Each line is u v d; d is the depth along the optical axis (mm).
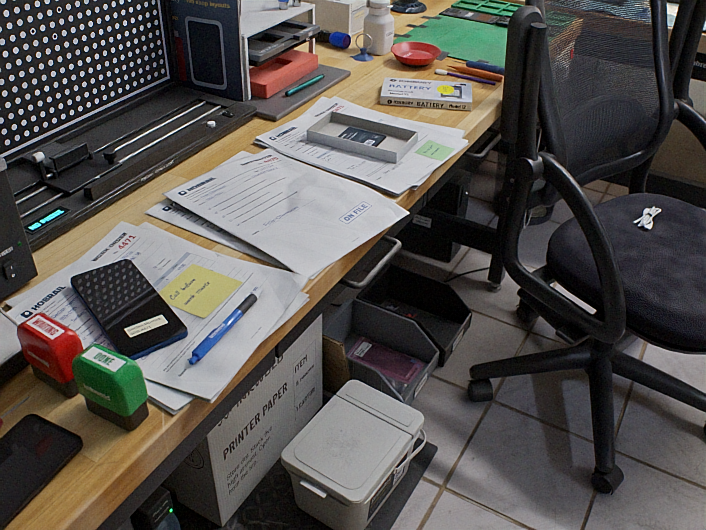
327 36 1484
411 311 1996
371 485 1320
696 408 1621
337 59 1432
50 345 630
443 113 1228
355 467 1350
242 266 843
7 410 656
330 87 1304
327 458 1366
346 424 1437
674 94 1576
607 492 1497
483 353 1867
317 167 1057
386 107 1242
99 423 647
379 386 1659
